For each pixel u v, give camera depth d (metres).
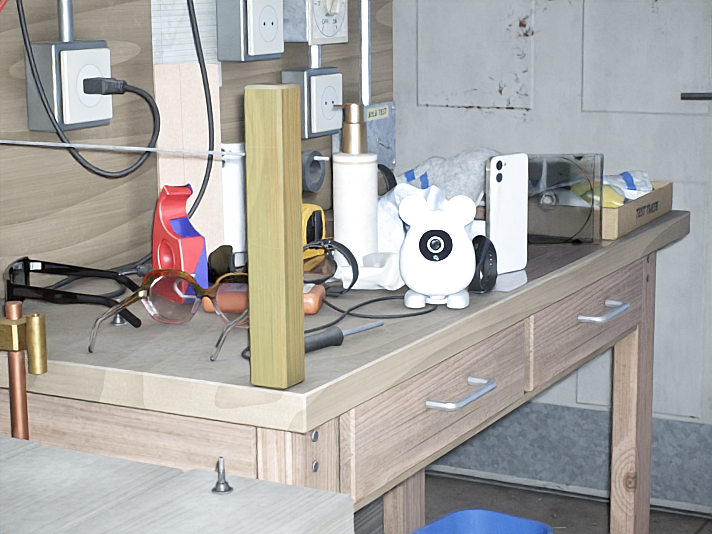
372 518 2.688
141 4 1.940
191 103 1.925
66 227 1.843
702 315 3.519
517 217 1.880
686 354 3.552
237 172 2.019
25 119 1.762
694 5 3.405
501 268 1.870
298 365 1.365
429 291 1.676
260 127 1.313
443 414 1.674
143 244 1.985
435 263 1.659
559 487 3.768
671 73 3.456
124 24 1.912
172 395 1.405
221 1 2.081
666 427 3.608
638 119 3.515
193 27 1.865
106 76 1.802
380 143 2.430
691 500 3.610
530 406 3.767
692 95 3.385
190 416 1.402
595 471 3.714
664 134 3.492
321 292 1.678
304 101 2.242
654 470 3.641
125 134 1.932
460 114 3.724
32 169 1.780
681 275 3.525
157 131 1.722
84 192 1.869
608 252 2.038
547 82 3.604
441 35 3.708
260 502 1.181
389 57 2.561
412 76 3.768
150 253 1.917
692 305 3.527
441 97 3.739
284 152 1.314
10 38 1.728
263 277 1.338
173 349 1.507
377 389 1.462
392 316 1.637
